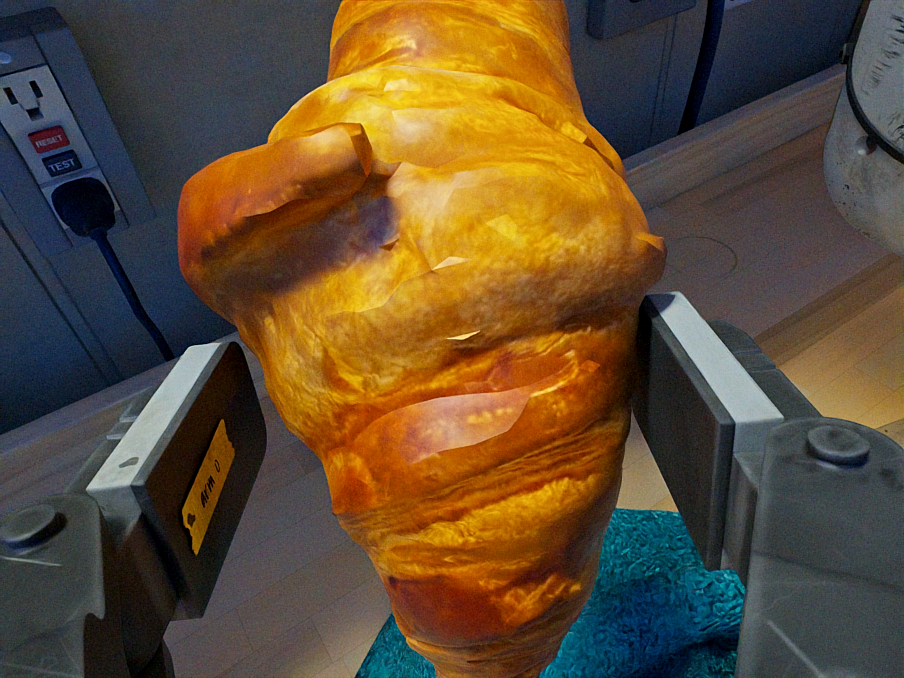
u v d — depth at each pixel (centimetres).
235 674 33.6
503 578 8.8
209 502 8.7
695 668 25.6
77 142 38.5
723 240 56.4
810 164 64.0
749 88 79.1
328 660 33.8
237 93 46.3
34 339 48.2
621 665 26.9
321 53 48.0
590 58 62.5
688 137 59.6
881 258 53.1
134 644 7.1
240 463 10.1
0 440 39.7
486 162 8.0
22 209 38.5
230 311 10.1
